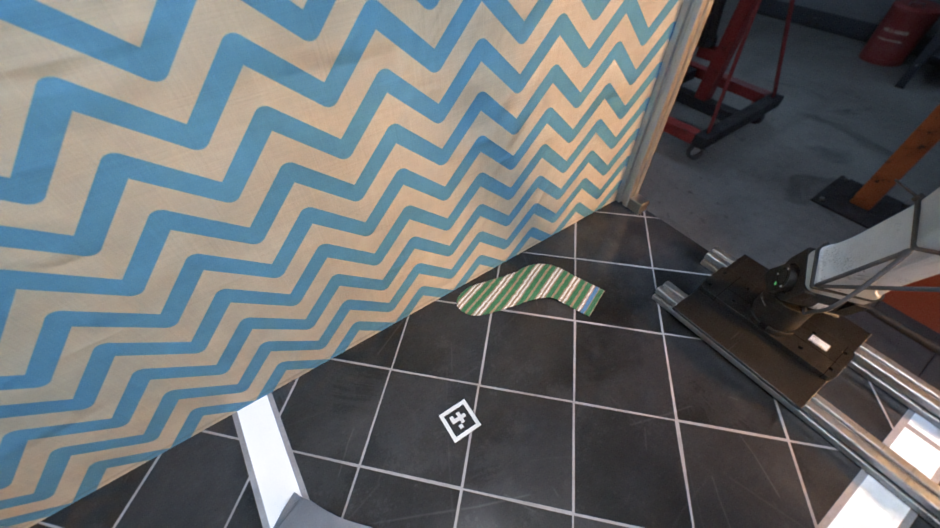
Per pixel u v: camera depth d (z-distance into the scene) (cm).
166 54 28.8
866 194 200.2
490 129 51.7
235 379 54.1
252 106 34.1
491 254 71.2
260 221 41.3
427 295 67.8
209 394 53.1
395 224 52.8
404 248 56.8
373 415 57.3
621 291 69.9
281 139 37.3
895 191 213.2
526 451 53.3
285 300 50.2
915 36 289.4
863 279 42.0
